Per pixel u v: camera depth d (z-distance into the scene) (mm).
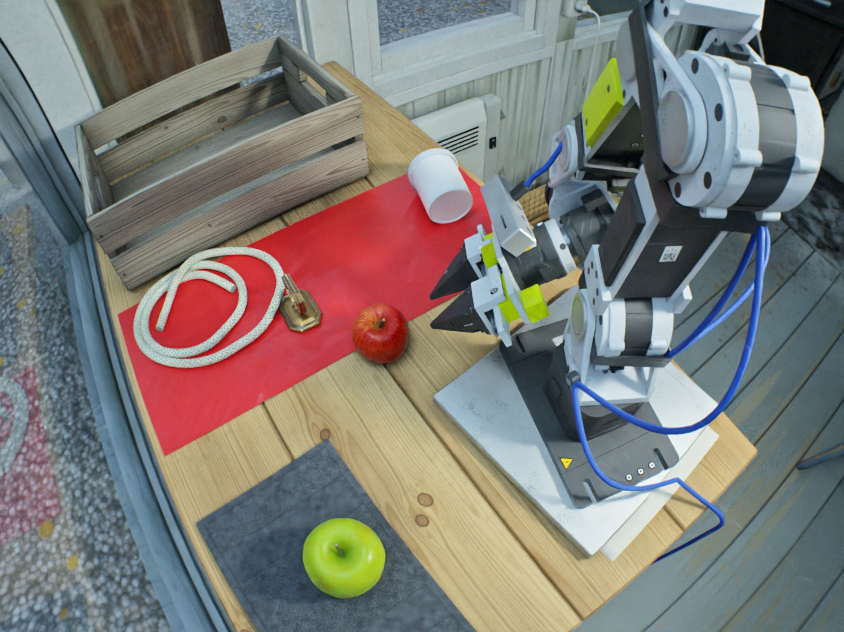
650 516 494
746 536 1138
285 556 476
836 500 1164
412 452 548
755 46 269
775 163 214
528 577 465
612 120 364
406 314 654
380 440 557
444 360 615
